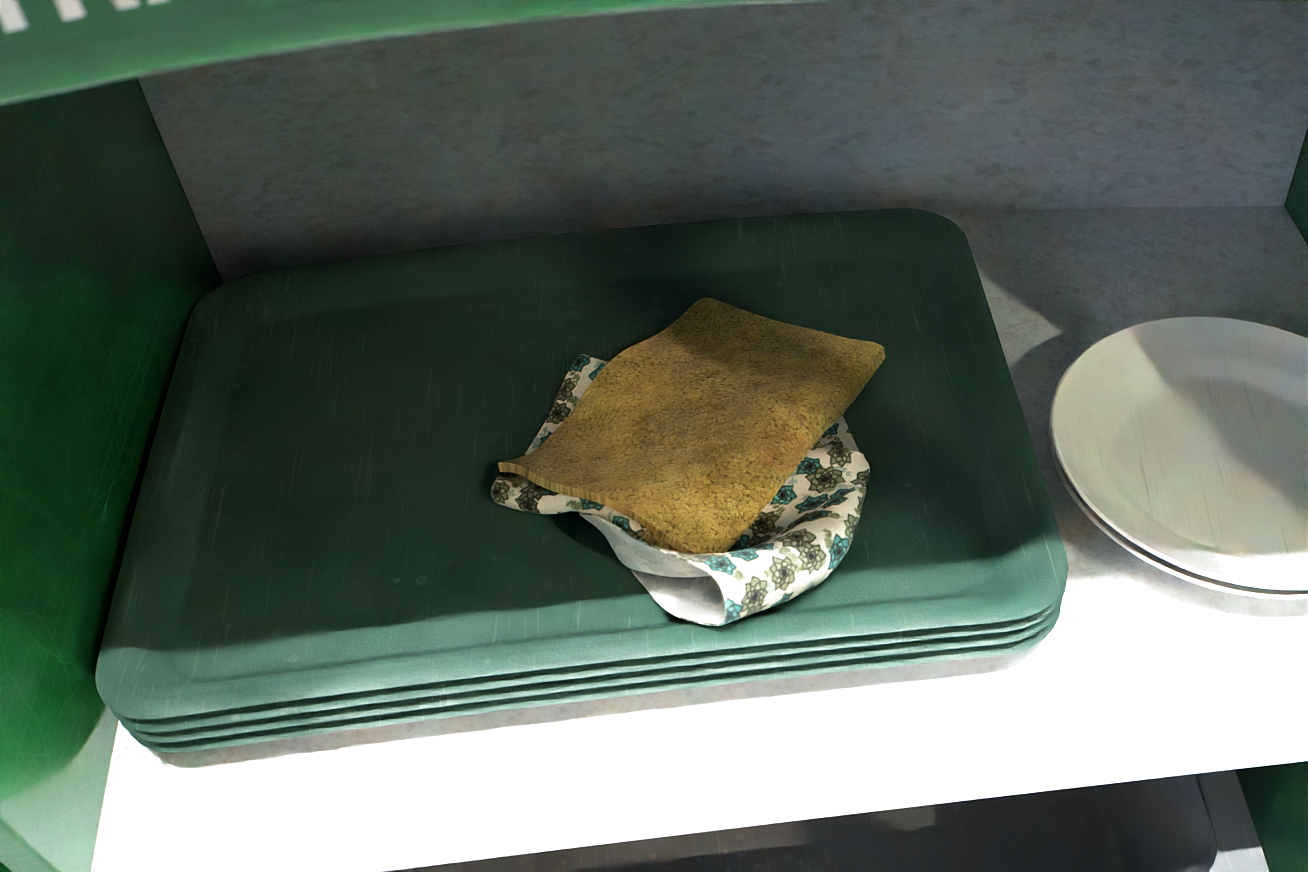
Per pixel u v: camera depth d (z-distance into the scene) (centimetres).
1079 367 58.9
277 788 48.1
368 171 60.1
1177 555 53.2
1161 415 59.6
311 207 61.1
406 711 47.7
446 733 49.8
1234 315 66.0
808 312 59.3
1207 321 61.3
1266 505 57.0
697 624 47.7
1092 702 52.3
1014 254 67.5
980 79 62.1
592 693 48.6
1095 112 64.8
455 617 49.0
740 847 87.6
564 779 49.0
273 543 50.5
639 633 47.4
